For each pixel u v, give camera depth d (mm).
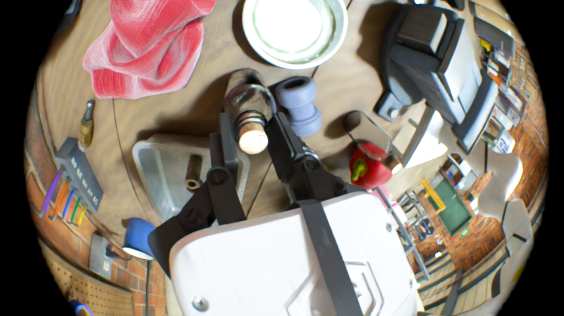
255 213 331
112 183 175
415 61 111
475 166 284
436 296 2044
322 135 233
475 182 2458
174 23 64
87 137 98
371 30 139
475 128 121
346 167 304
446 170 3509
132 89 106
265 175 260
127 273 314
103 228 244
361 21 131
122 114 124
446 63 81
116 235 284
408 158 475
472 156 294
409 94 191
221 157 85
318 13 115
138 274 409
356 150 249
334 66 166
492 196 196
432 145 466
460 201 2926
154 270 638
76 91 65
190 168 174
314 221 55
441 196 3622
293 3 105
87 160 126
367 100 209
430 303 1795
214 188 67
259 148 90
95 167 142
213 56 128
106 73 80
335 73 172
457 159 3167
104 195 182
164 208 215
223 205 64
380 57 166
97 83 76
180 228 57
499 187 172
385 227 63
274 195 302
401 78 169
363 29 138
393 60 153
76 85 61
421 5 83
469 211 2466
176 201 242
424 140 418
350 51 156
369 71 178
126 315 143
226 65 138
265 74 156
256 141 86
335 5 104
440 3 94
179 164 195
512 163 122
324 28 126
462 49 67
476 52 1005
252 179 257
